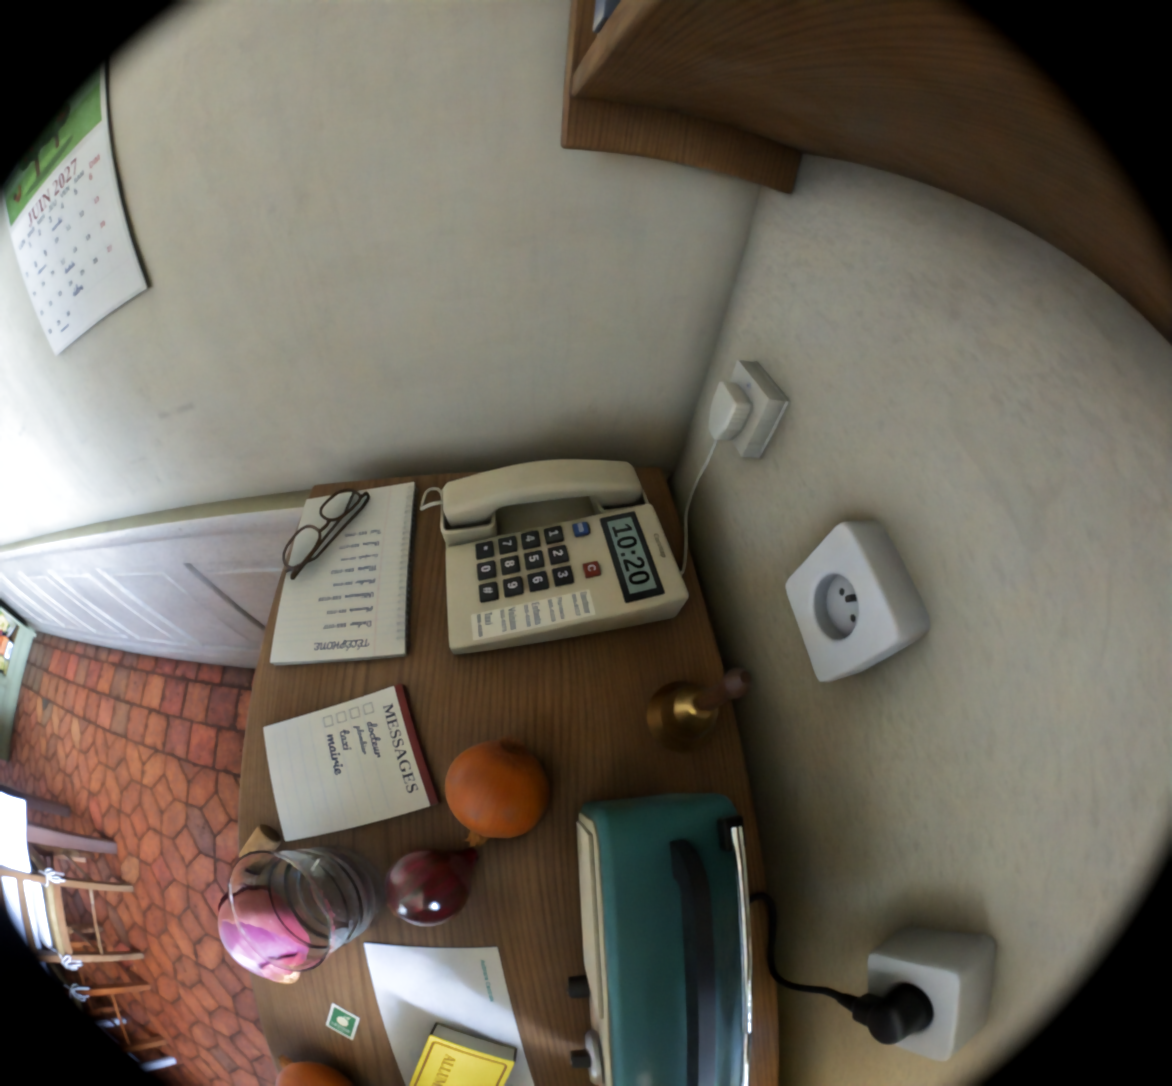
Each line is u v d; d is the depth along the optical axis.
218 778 0.828
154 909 0.408
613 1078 0.067
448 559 0.353
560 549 0.345
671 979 0.105
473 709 0.297
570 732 0.292
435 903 0.167
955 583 0.137
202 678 1.019
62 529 0.387
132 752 0.751
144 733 0.819
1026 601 0.093
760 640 0.339
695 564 0.492
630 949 0.116
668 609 0.328
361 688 0.296
